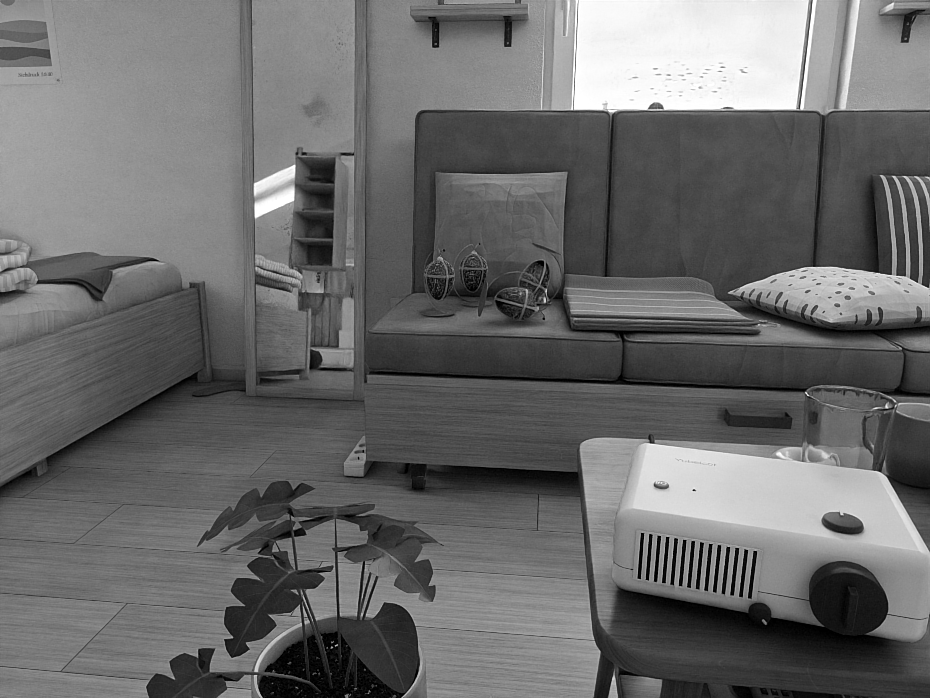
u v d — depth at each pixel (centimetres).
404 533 91.5
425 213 231.5
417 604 135.9
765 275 220.8
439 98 245.2
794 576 58.6
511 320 185.6
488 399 175.6
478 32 238.7
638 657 58.3
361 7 237.8
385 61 244.3
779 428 164.6
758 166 218.7
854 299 169.8
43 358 185.2
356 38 239.2
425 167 230.5
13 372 174.9
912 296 173.4
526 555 153.5
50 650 122.0
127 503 175.7
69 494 180.3
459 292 216.9
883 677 56.0
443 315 187.3
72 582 142.1
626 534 62.5
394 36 242.0
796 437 169.1
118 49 253.8
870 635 58.4
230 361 278.1
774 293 187.3
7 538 158.7
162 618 131.0
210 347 277.6
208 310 274.0
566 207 226.1
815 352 163.5
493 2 230.0
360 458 195.7
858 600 55.3
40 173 268.4
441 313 189.9
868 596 55.0
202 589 140.1
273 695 86.0
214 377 278.8
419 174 231.1
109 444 213.1
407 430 180.1
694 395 169.4
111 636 125.8
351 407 248.1
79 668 117.7
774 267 220.4
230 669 117.8
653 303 192.8
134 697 111.4
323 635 97.4
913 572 55.6
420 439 180.3
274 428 227.4
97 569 146.7
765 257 220.4
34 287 198.2
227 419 235.2
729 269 221.8
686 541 60.7
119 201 267.4
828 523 59.8
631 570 63.1
